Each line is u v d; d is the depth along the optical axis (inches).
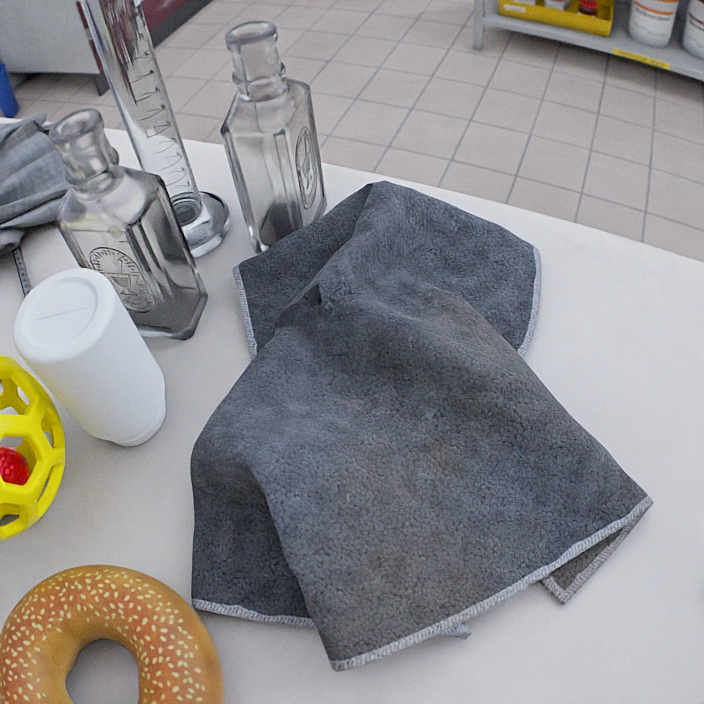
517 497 9.84
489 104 74.14
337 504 9.10
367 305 11.09
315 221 12.97
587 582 9.45
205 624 9.59
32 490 9.26
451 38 84.43
